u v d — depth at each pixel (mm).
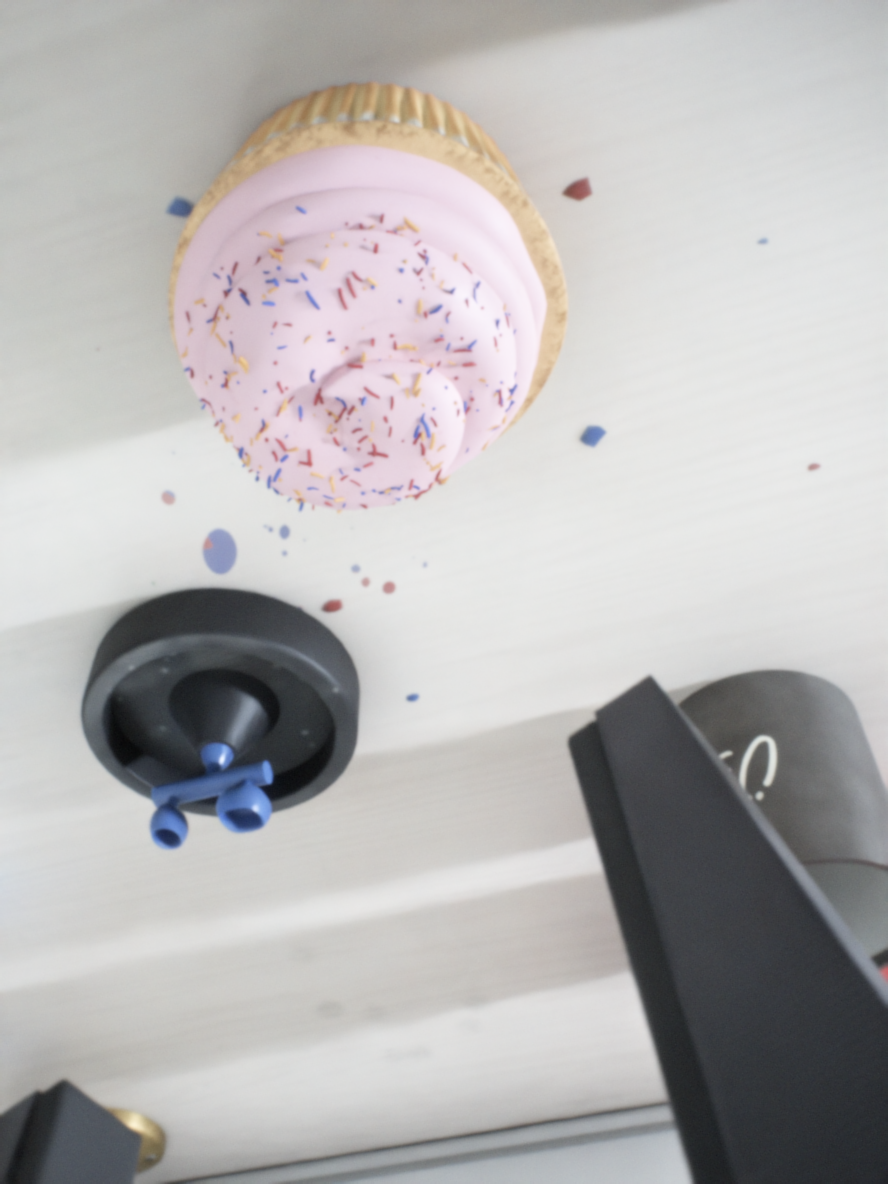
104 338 229
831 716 280
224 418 180
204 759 270
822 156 209
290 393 175
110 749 280
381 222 170
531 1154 425
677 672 289
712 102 203
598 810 54
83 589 269
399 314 170
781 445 247
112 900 344
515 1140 430
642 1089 420
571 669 288
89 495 253
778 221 216
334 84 200
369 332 172
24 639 279
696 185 212
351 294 168
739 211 215
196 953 362
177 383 236
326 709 284
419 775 312
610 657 285
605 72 199
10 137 205
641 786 53
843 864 293
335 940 359
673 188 212
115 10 192
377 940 359
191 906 347
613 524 260
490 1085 417
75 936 356
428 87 200
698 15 194
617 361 234
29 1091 414
